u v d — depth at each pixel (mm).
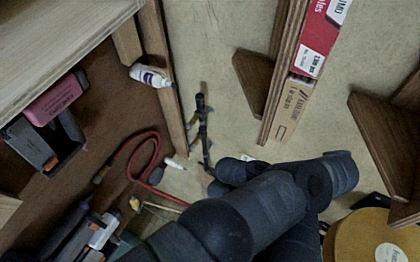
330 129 762
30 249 726
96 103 732
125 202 1132
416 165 486
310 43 365
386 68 539
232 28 655
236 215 64
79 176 791
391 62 524
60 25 337
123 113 865
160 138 1162
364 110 564
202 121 954
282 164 87
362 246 823
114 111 818
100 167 869
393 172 484
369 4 464
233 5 603
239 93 841
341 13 311
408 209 450
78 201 834
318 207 78
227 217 63
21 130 508
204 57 790
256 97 589
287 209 72
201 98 842
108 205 1013
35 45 316
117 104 818
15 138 494
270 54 634
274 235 70
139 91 897
